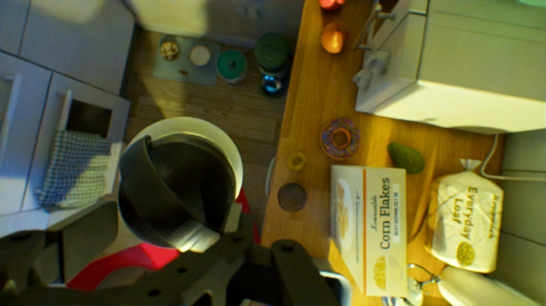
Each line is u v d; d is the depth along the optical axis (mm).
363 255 374
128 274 658
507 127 546
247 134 1586
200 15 1354
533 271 526
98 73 1287
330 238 651
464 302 547
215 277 68
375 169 380
